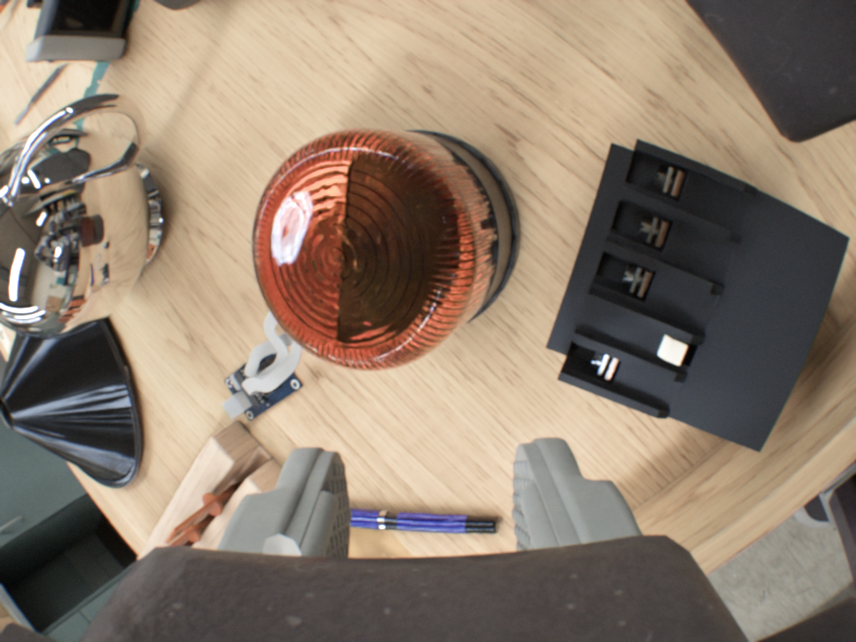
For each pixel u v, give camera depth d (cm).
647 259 14.8
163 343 36.4
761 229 13.9
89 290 26.1
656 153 13.9
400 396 29.8
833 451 15.2
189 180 31.7
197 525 36.6
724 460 21.9
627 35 20.5
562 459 10.2
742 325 14.9
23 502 145.2
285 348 28.5
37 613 154.1
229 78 28.7
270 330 28.1
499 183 24.2
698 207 14.6
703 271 15.0
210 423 36.6
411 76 24.8
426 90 24.8
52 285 24.0
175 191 32.4
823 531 97.9
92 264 25.5
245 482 32.5
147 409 39.5
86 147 25.2
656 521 23.1
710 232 13.9
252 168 29.6
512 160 24.2
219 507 33.2
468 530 29.2
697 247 14.9
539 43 22.1
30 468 156.9
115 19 28.8
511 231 24.2
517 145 23.9
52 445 38.0
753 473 18.8
